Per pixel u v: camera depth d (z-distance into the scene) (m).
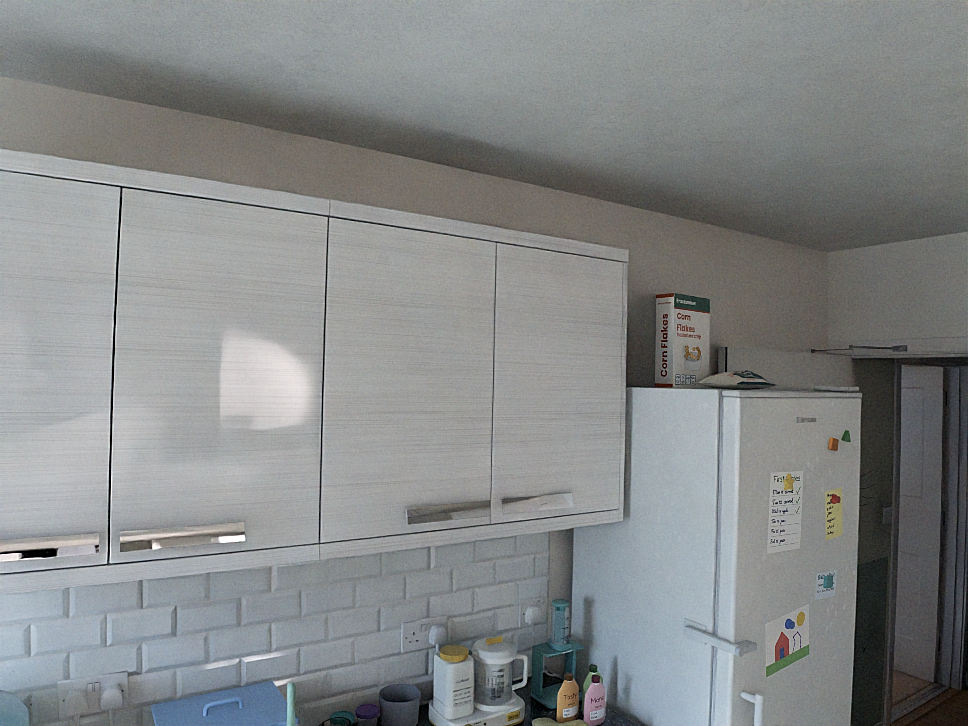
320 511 1.416
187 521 1.269
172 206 1.260
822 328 3.010
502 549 2.036
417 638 1.866
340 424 1.439
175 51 1.265
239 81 1.401
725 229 2.640
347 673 1.762
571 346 1.789
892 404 3.364
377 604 1.815
